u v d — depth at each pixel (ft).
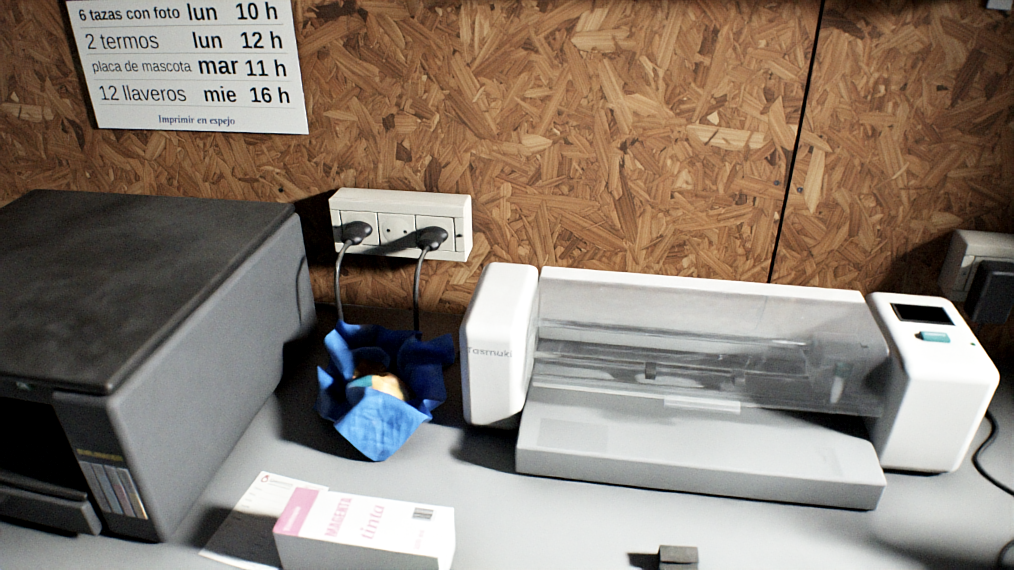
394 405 2.249
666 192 2.575
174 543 1.949
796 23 2.199
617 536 1.973
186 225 2.429
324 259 3.002
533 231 2.756
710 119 2.410
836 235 2.536
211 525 2.009
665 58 2.333
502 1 2.334
